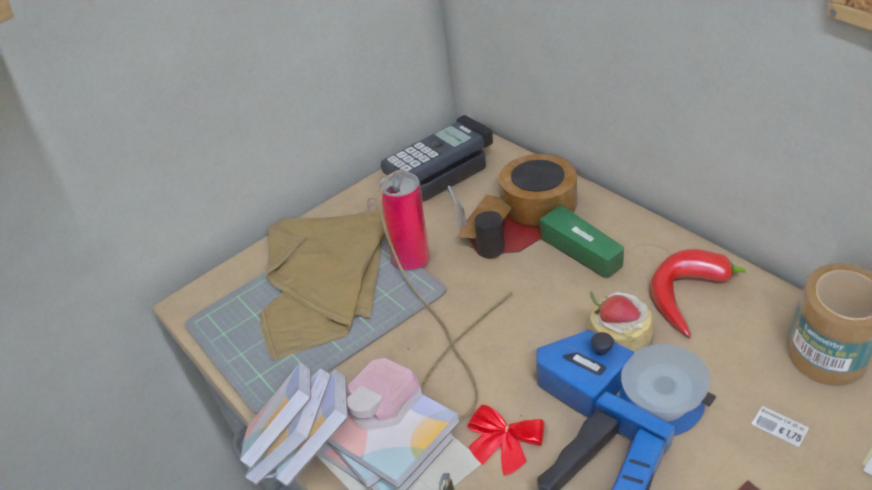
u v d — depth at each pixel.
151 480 1.251
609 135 1.084
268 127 1.106
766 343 0.870
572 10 1.005
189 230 1.090
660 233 1.043
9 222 0.887
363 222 1.109
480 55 1.214
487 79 1.235
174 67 0.958
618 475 0.726
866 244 0.824
